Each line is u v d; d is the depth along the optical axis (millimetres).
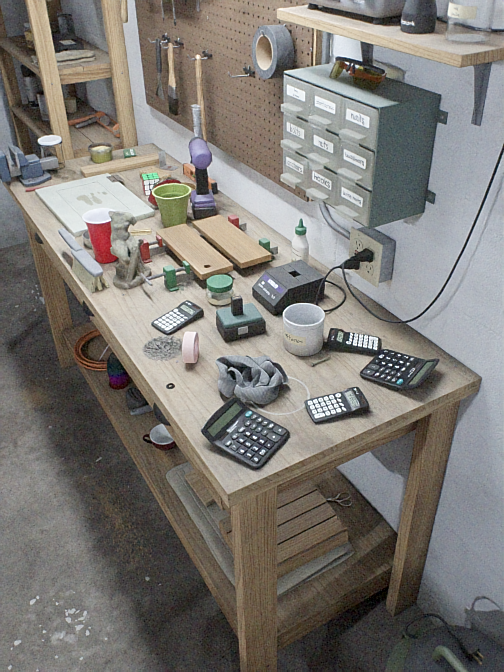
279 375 1326
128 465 2412
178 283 1714
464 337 1390
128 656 1818
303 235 1702
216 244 1817
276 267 1651
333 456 1242
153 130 2613
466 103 1190
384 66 1347
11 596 1980
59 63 2613
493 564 1548
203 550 1863
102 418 2626
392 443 1773
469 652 1355
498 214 1206
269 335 1521
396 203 1318
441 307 1426
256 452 1198
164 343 1502
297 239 1711
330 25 1193
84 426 2590
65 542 2137
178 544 2120
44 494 2307
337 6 1216
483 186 1216
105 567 2056
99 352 2659
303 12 1281
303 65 1548
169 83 2152
